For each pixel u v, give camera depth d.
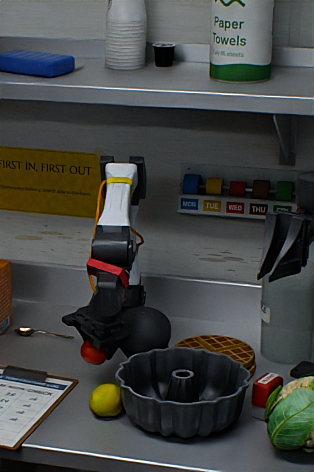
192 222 2.744
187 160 2.693
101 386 2.342
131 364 2.385
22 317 2.829
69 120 2.743
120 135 2.719
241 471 2.154
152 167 2.724
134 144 2.717
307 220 2.066
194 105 2.333
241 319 2.765
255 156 2.642
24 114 2.771
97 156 2.753
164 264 2.805
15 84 2.430
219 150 2.661
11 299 2.764
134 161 2.438
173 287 2.787
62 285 2.874
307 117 2.575
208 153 2.672
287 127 2.542
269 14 2.349
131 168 2.429
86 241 2.844
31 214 2.861
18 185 2.842
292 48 2.518
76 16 2.646
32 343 2.689
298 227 2.057
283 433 2.146
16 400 2.416
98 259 2.314
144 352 2.411
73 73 2.505
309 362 2.548
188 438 2.271
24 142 2.797
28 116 2.770
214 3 2.361
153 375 2.427
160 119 2.676
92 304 2.370
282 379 2.335
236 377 2.366
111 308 2.282
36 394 2.439
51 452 2.247
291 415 2.138
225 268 2.762
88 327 2.357
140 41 2.518
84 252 2.856
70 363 2.588
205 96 2.320
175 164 2.705
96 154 2.752
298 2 2.489
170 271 2.807
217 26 2.365
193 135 2.667
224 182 2.681
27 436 2.282
